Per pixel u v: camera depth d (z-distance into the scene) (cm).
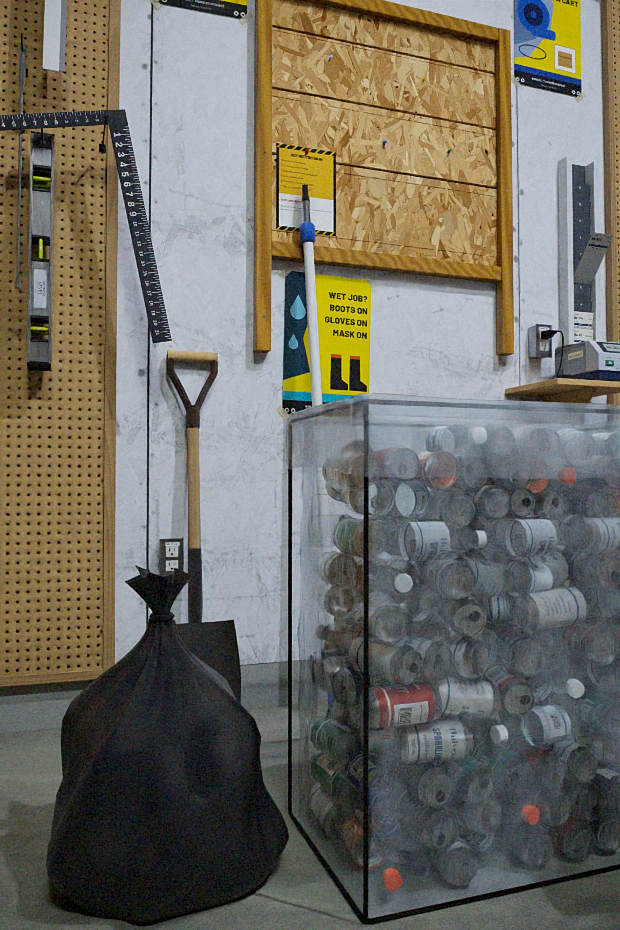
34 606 187.9
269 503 211.7
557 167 247.0
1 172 187.1
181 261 204.6
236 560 208.2
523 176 242.4
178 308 204.1
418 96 228.3
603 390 227.5
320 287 217.7
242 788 109.0
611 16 251.9
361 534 116.7
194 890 105.6
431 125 229.6
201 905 107.9
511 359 239.4
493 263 236.1
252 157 211.9
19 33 189.0
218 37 209.2
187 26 206.3
